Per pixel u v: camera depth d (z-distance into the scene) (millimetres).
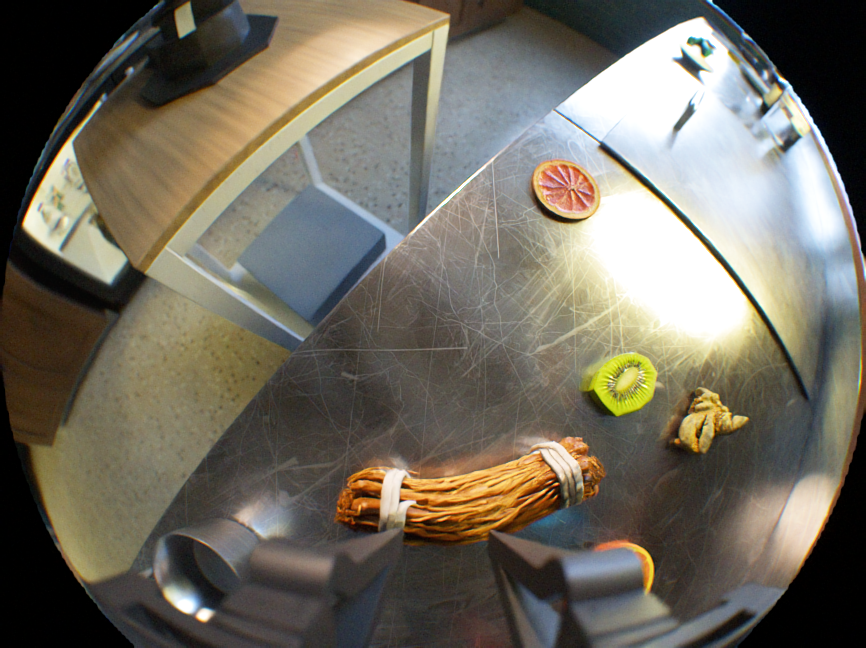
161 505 915
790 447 221
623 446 209
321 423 197
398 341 211
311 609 51
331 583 60
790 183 323
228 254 1135
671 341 229
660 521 199
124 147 245
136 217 229
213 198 263
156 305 1068
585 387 215
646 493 203
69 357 793
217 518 172
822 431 201
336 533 184
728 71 403
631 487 203
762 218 271
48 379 685
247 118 259
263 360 1069
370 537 106
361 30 299
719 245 249
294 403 198
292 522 182
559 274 231
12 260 287
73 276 677
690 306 237
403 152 1283
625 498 201
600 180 254
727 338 235
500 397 209
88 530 798
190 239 268
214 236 1145
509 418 207
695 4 712
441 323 216
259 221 1171
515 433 206
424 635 172
